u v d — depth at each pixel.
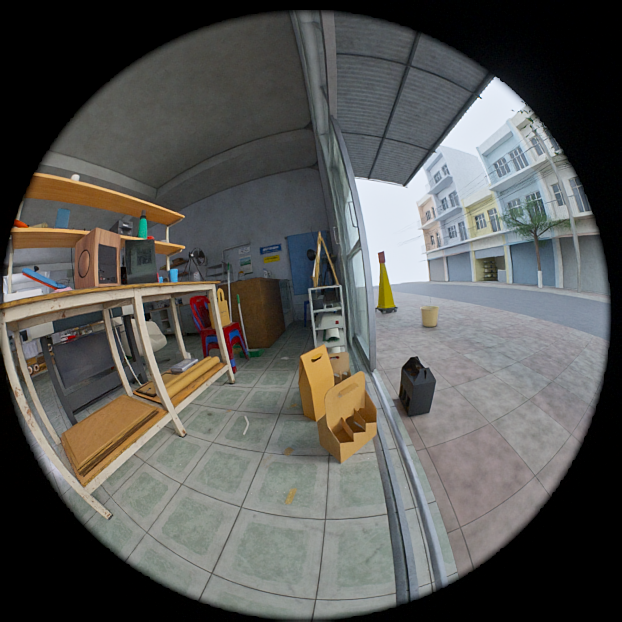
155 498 0.288
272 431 0.806
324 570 0.132
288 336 2.696
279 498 0.418
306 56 0.433
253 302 2.157
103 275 0.454
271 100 1.374
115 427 0.407
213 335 1.617
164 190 2.660
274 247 3.588
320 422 0.634
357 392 0.676
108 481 0.227
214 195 3.531
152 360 0.645
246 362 1.821
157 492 0.321
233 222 3.602
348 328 1.968
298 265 3.509
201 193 3.317
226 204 3.542
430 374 0.696
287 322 3.339
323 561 0.165
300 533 0.273
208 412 0.964
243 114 1.561
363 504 0.355
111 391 0.894
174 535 0.166
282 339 2.570
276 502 0.400
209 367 1.179
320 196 3.273
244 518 0.320
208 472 0.509
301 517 0.336
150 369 0.633
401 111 1.115
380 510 0.314
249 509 0.362
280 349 2.139
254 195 3.431
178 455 0.569
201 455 0.602
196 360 1.315
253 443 0.717
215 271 3.503
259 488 0.461
